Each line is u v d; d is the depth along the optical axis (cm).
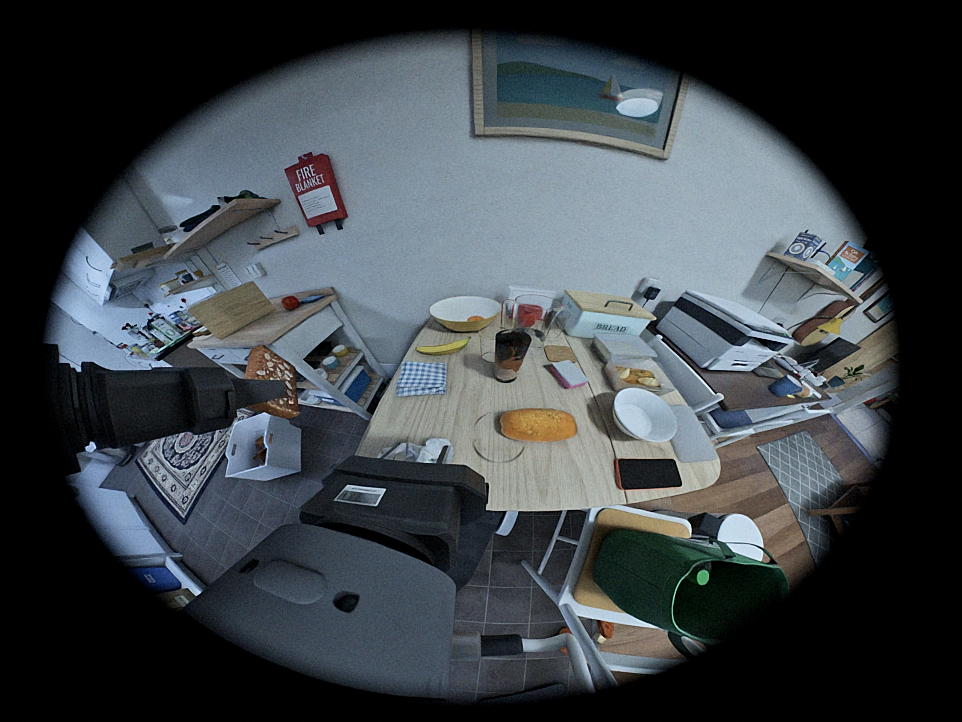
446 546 5.6
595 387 40.9
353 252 56.1
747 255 32.0
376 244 53.9
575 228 44.5
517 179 34.0
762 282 36.9
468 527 54.2
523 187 35.9
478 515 9.6
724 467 64.3
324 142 21.6
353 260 59.1
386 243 53.7
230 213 26.9
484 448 31.1
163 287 35.7
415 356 52.0
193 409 5.5
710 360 41.2
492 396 40.3
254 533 47.1
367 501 7.3
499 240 51.7
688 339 49.5
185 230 23.3
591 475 25.6
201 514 44.4
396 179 34.7
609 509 37.0
